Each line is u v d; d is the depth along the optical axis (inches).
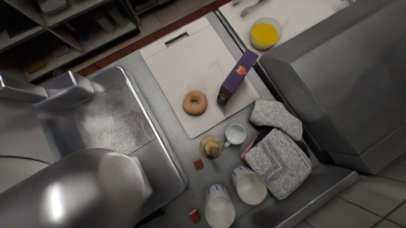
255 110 15.74
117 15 55.36
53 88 12.80
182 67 17.99
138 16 60.72
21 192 5.89
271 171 14.49
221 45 18.54
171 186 13.42
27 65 50.72
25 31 39.64
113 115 14.42
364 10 15.70
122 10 55.76
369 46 14.02
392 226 8.47
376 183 11.42
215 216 13.82
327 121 13.34
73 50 52.70
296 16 19.91
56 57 52.19
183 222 15.36
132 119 14.36
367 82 13.36
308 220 11.76
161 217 15.44
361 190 11.58
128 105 14.61
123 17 55.21
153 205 13.13
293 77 14.20
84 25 54.54
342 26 15.02
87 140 13.98
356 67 13.63
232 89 12.12
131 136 14.06
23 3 36.35
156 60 18.15
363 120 12.74
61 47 52.54
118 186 7.65
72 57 52.21
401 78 13.44
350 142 12.40
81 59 56.18
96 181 6.68
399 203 9.32
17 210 5.40
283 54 15.07
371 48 13.98
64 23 45.30
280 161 14.67
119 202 7.13
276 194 14.37
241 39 19.27
